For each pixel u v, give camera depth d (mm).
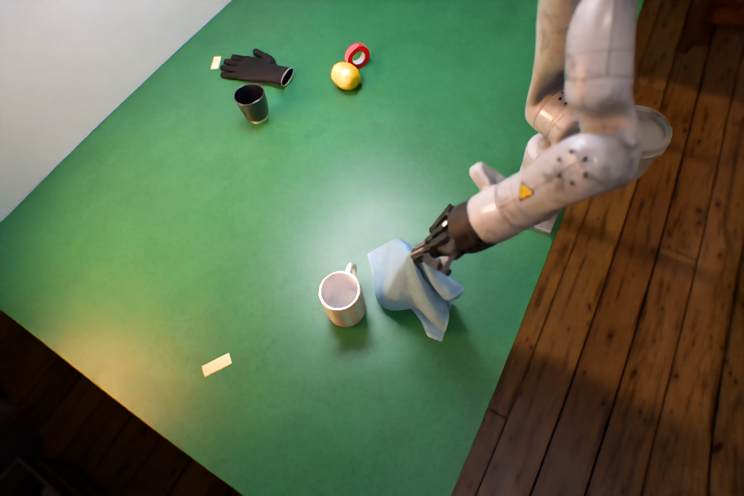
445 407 870
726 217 1938
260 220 1149
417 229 1085
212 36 1589
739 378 1601
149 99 1446
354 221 1117
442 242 701
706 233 1909
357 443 853
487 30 1447
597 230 1975
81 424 1762
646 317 1753
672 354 1668
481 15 1490
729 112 2239
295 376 932
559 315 1797
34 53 1167
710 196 2013
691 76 2394
